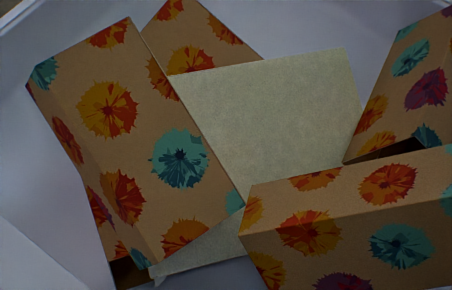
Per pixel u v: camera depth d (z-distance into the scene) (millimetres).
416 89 747
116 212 672
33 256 717
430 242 624
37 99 690
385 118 754
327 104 783
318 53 791
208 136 741
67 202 829
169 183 665
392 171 640
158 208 659
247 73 764
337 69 794
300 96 776
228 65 782
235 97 756
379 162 654
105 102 662
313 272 667
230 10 945
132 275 782
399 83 777
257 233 654
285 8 941
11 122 883
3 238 728
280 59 777
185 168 672
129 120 665
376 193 629
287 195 670
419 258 636
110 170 653
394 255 639
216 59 780
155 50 764
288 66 778
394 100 763
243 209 738
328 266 660
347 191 644
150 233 653
